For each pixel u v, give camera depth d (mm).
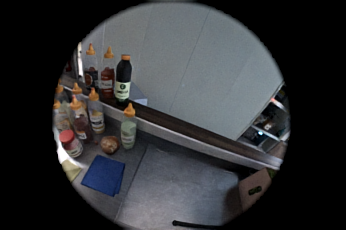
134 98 972
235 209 370
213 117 1474
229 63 1022
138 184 364
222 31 847
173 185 405
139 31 989
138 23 934
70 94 490
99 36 1058
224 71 1088
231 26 794
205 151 530
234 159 530
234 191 446
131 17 897
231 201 400
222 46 937
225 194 424
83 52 1213
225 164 596
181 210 331
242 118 1379
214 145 518
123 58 380
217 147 515
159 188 378
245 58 943
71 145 364
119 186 364
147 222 269
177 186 406
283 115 1484
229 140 595
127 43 1089
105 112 510
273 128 1645
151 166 443
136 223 256
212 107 1388
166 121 543
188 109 1482
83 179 320
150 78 1320
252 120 1373
